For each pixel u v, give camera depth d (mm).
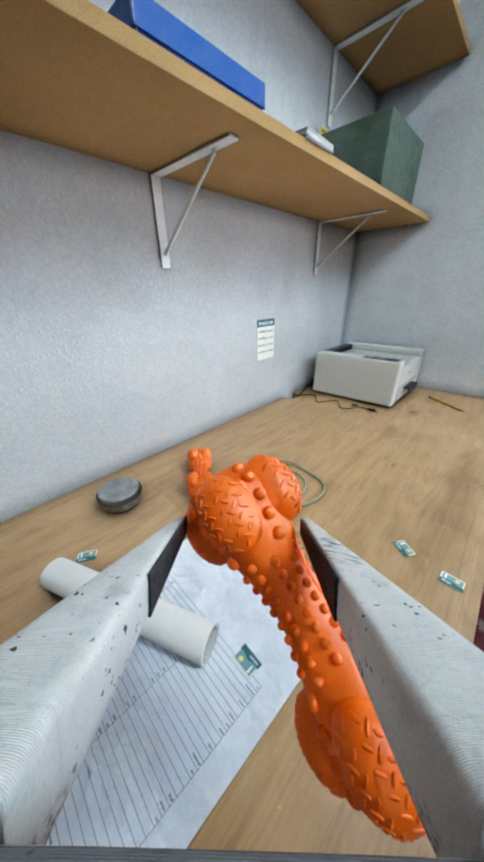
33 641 67
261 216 896
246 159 571
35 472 642
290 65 808
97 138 483
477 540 551
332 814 268
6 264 506
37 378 591
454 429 977
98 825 265
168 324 773
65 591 432
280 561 142
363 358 1153
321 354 1270
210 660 379
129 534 581
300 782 286
